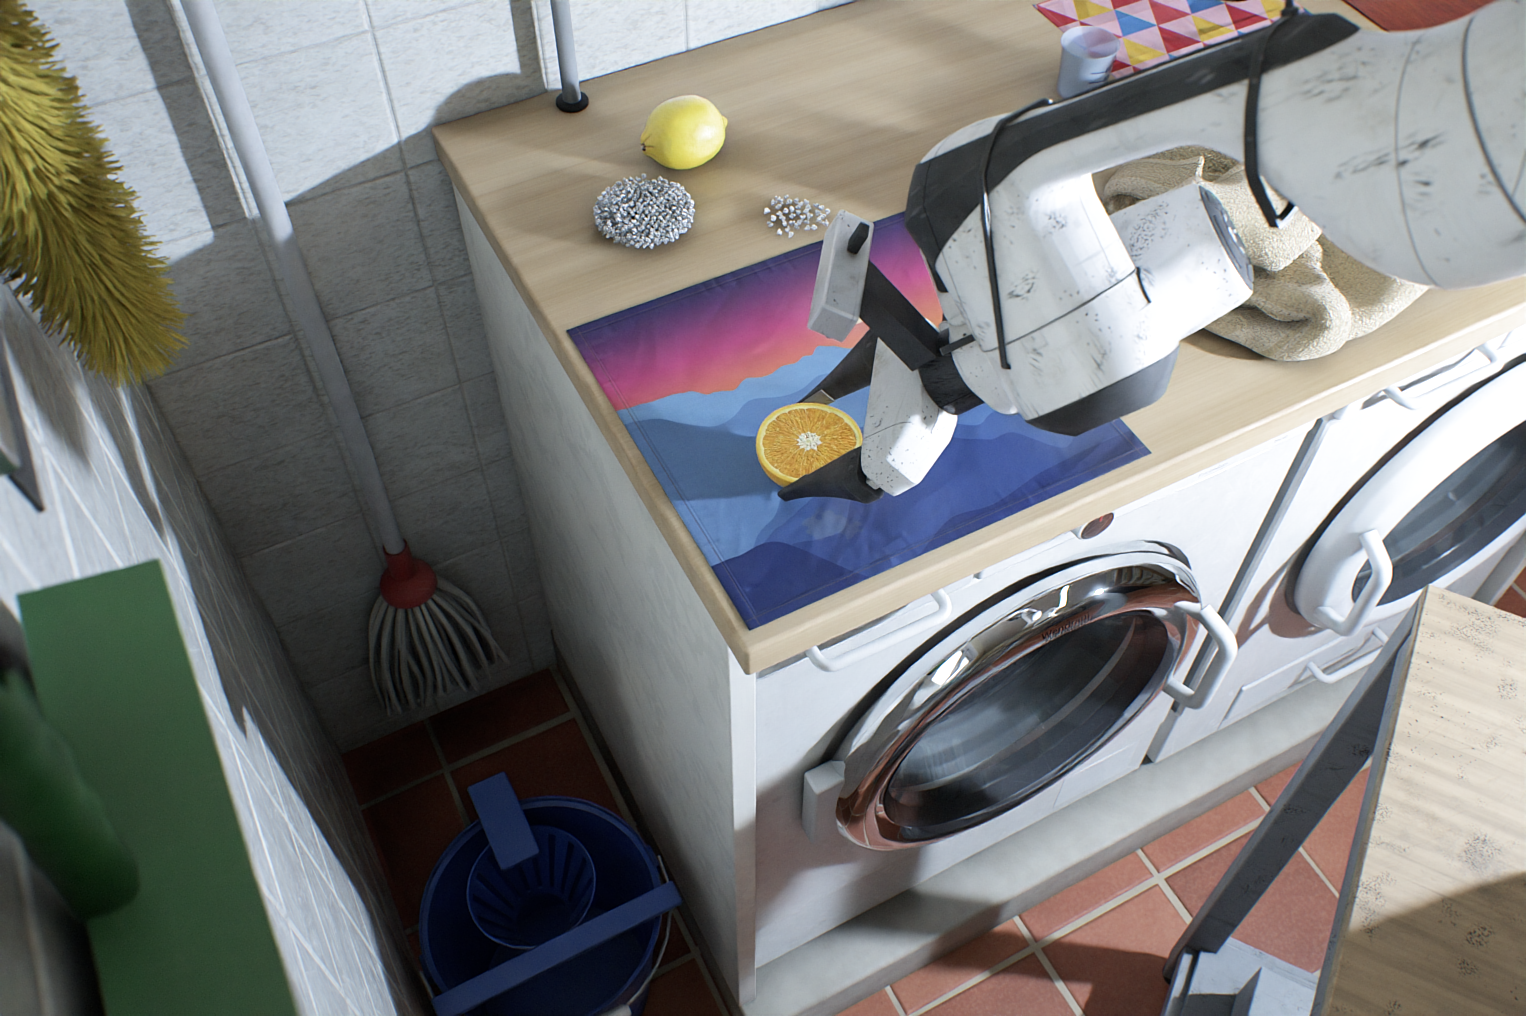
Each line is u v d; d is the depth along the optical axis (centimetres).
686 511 99.5
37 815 35.0
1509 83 50.9
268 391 141.7
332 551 164.2
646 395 106.6
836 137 127.0
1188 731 180.3
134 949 39.4
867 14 139.7
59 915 41.0
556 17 121.8
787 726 119.4
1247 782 190.4
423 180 132.1
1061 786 172.3
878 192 122.1
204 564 120.7
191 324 131.2
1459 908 92.7
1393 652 112.0
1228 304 77.0
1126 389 72.1
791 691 114.7
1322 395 107.3
